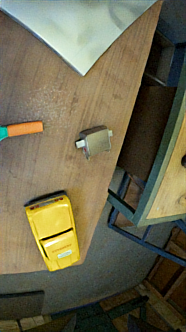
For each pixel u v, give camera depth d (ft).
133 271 7.627
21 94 0.851
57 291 5.385
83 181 1.267
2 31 0.658
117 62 1.054
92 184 1.318
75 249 1.171
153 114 2.237
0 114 0.833
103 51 0.933
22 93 0.852
